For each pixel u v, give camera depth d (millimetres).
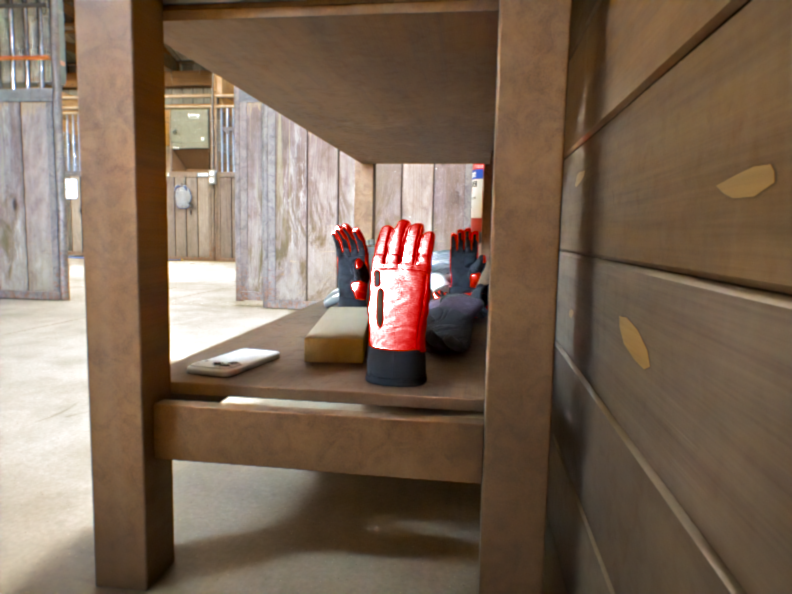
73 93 12480
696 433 337
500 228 629
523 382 642
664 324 400
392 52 837
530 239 626
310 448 709
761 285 271
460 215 3225
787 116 249
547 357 636
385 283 786
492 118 1298
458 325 1039
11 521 904
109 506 729
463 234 1700
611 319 555
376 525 913
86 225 695
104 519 732
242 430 719
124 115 674
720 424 305
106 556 737
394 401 738
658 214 422
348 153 1921
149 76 700
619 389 516
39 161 3540
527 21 604
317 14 701
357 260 1298
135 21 668
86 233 696
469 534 891
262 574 777
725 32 316
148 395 722
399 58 865
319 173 3311
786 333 243
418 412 1493
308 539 868
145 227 702
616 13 574
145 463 720
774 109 260
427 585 760
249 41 801
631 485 466
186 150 8425
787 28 251
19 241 3610
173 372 827
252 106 3388
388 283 784
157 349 738
